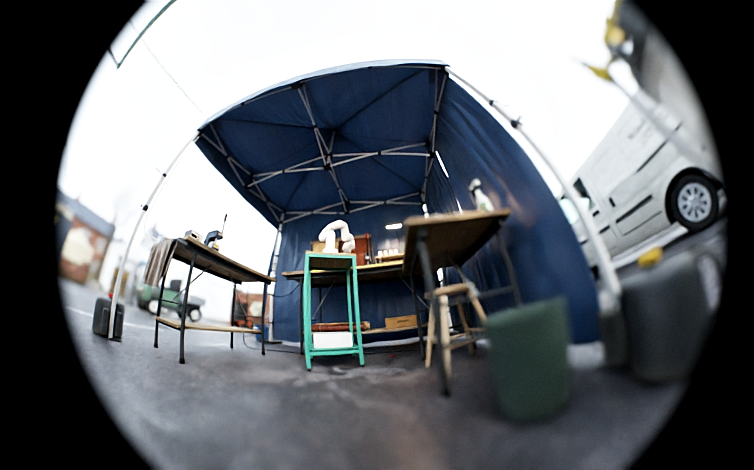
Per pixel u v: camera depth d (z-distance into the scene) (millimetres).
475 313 1327
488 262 1083
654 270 119
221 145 1371
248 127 1491
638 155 756
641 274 155
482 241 888
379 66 1075
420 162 2380
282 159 2065
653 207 677
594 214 1644
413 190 2935
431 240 857
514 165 703
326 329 1532
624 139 902
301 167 2386
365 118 1915
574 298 410
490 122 798
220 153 1398
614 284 251
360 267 1685
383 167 2639
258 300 4974
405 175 2680
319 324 1584
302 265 2442
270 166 2055
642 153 690
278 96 1253
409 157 2313
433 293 639
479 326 1230
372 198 2955
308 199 2807
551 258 537
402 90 1504
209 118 1035
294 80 1001
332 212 2827
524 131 549
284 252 2548
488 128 834
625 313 170
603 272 289
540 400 198
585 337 332
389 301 2195
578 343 350
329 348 1006
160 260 518
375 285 2302
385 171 2672
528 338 269
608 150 1215
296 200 2805
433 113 1688
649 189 700
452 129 1311
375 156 2469
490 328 354
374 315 2109
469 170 1189
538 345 251
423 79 1353
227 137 1418
